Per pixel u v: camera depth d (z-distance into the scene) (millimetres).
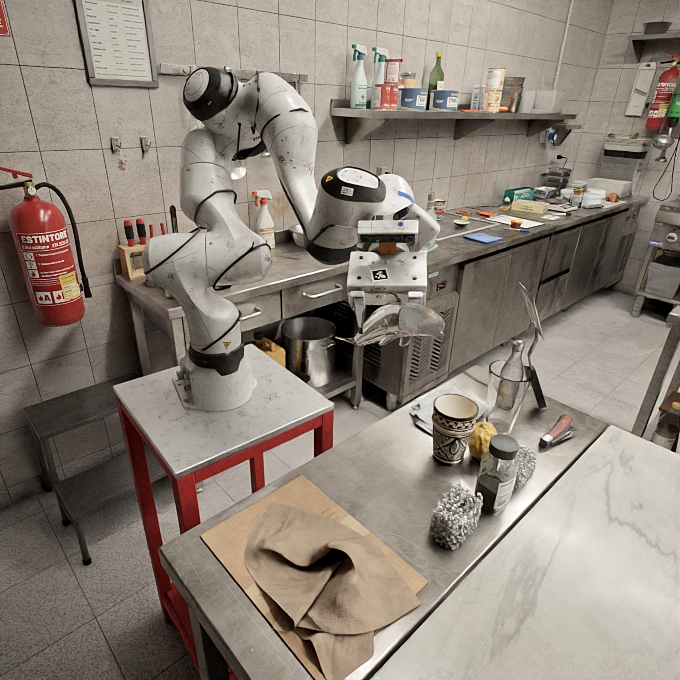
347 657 599
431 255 2292
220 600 667
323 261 880
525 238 2736
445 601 676
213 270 942
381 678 583
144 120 1798
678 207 3457
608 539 783
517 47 3240
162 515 1934
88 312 1904
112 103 1706
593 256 3704
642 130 4010
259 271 970
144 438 1035
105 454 2177
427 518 811
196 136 1003
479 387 1193
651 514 835
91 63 1608
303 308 2089
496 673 593
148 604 1594
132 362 2110
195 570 708
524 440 1009
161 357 2200
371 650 609
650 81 3842
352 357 2673
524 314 3174
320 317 2784
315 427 1105
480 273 2569
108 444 2170
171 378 1191
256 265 959
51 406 1840
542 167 4080
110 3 1591
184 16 1767
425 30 2611
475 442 920
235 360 1050
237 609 656
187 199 969
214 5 1825
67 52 1566
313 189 944
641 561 747
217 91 923
